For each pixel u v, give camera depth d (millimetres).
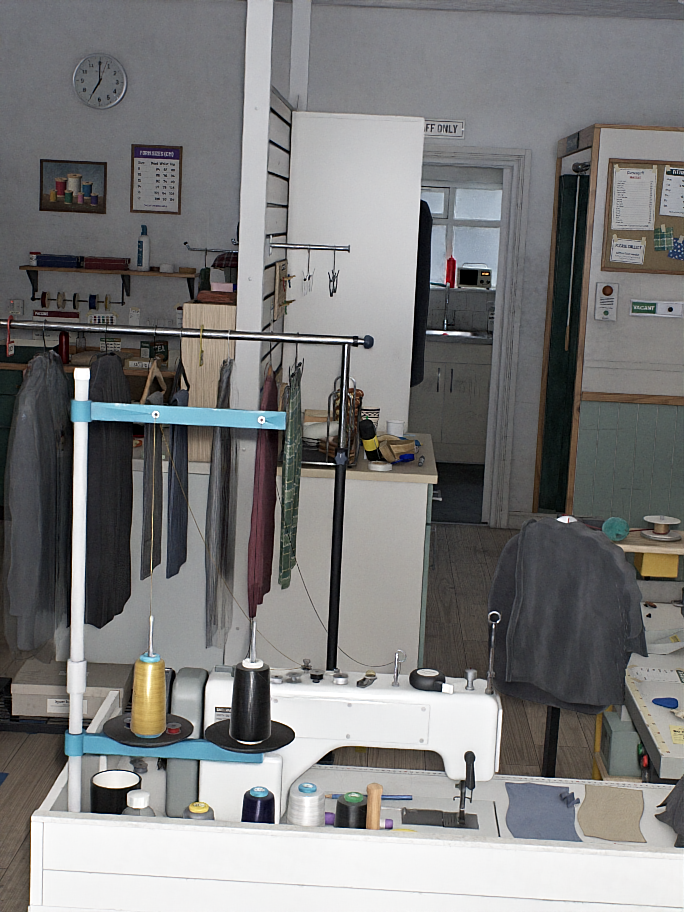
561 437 7858
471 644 5988
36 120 8017
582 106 7903
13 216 8106
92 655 4852
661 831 2346
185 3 7888
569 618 2976
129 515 4597
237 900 1990
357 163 5473
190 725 2017
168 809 2280
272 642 4823
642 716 2835
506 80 7895
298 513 4749
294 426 4238
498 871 1970
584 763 4721
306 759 2285
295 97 6329
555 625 2985
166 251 8109
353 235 5517
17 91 7995
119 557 4504
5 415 7734
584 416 6679
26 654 5577
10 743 4657
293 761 2287
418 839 1964
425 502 4729
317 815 2160
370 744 2280
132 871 1988
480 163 7965
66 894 1997
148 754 1996
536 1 7402
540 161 7958
